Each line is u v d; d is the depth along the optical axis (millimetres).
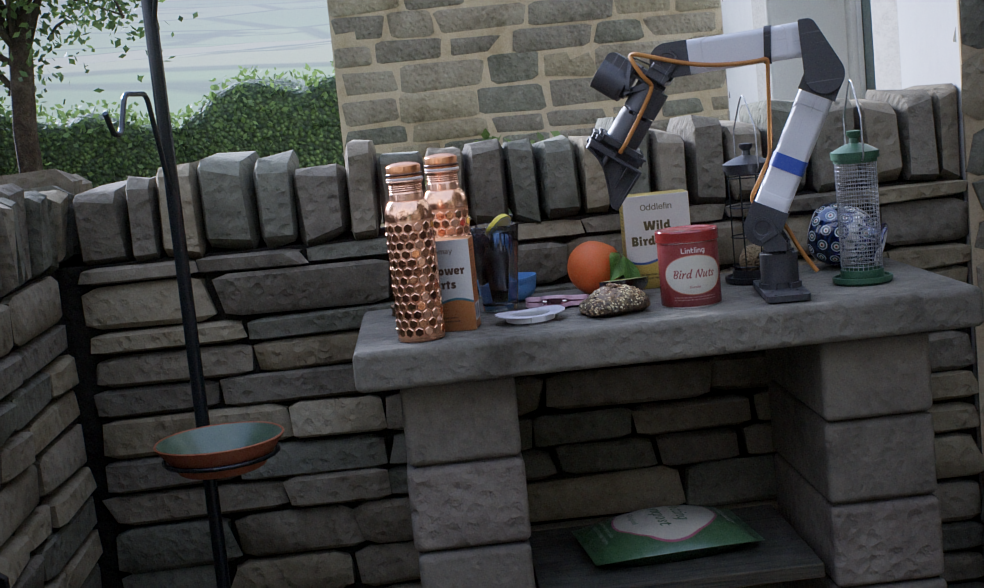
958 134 2658
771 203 2226
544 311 2276
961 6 2588
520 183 2595
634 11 6437
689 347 2141
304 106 13767
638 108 2258
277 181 2564
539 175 2635
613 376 2641
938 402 2713
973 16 2589
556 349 2128
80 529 2450
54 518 2319
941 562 2280
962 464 2698
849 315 2150
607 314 2208
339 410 2609
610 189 2282
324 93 13766
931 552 2275
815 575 2295
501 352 2123
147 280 2588
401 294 2149
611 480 2668
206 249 2608
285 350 2596
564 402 2637
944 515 2713
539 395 2642
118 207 2559
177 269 2297
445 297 2219
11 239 2234
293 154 2726
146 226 2550
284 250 2577
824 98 2182
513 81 6444
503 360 2125
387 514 2645
